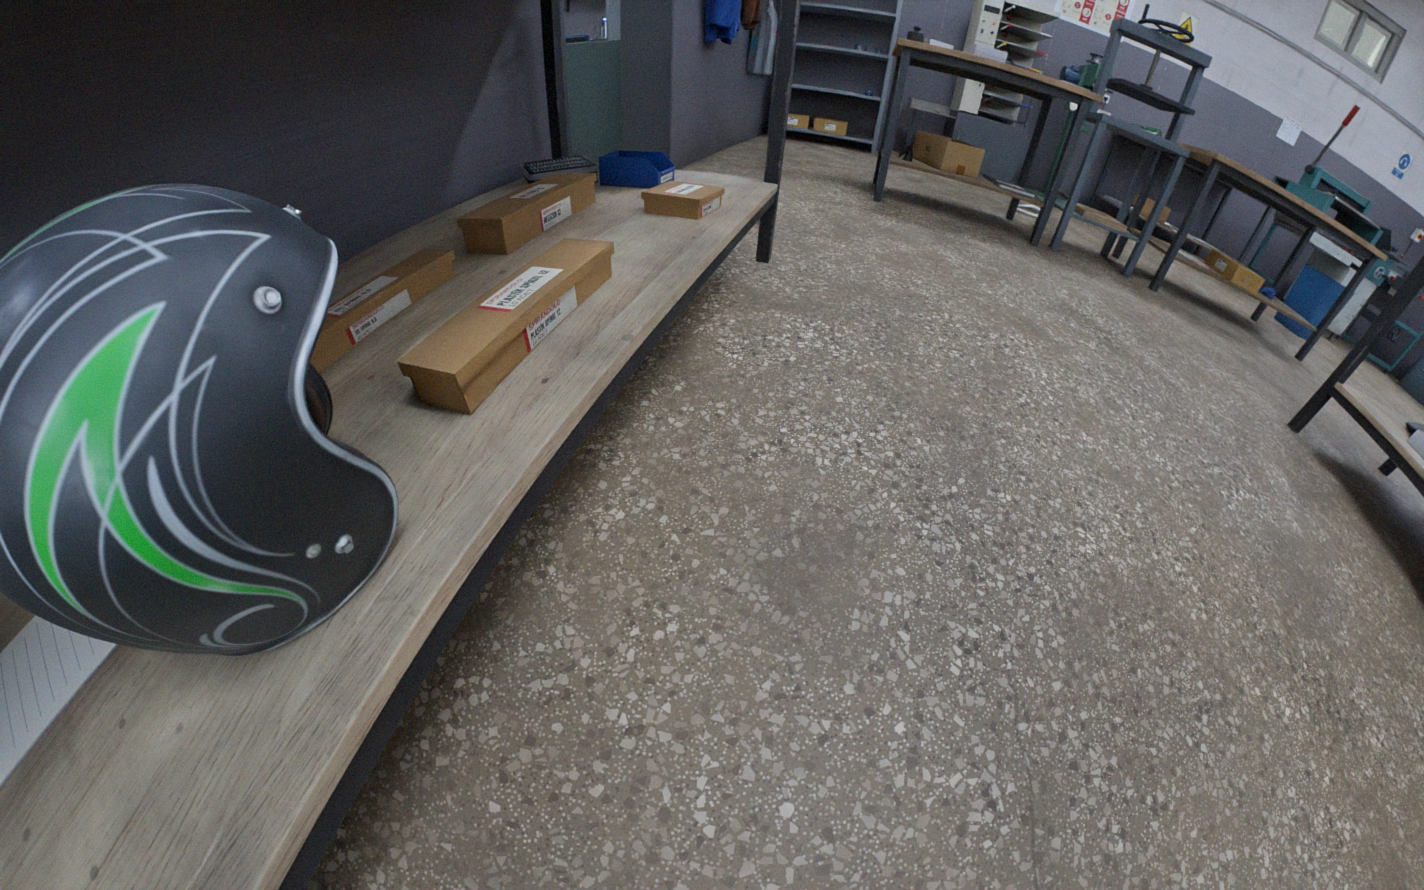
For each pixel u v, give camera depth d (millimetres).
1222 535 598
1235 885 216
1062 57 2552
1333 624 428
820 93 3529
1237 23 1651
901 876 302
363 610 239
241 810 136
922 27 2829
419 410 381
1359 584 480
